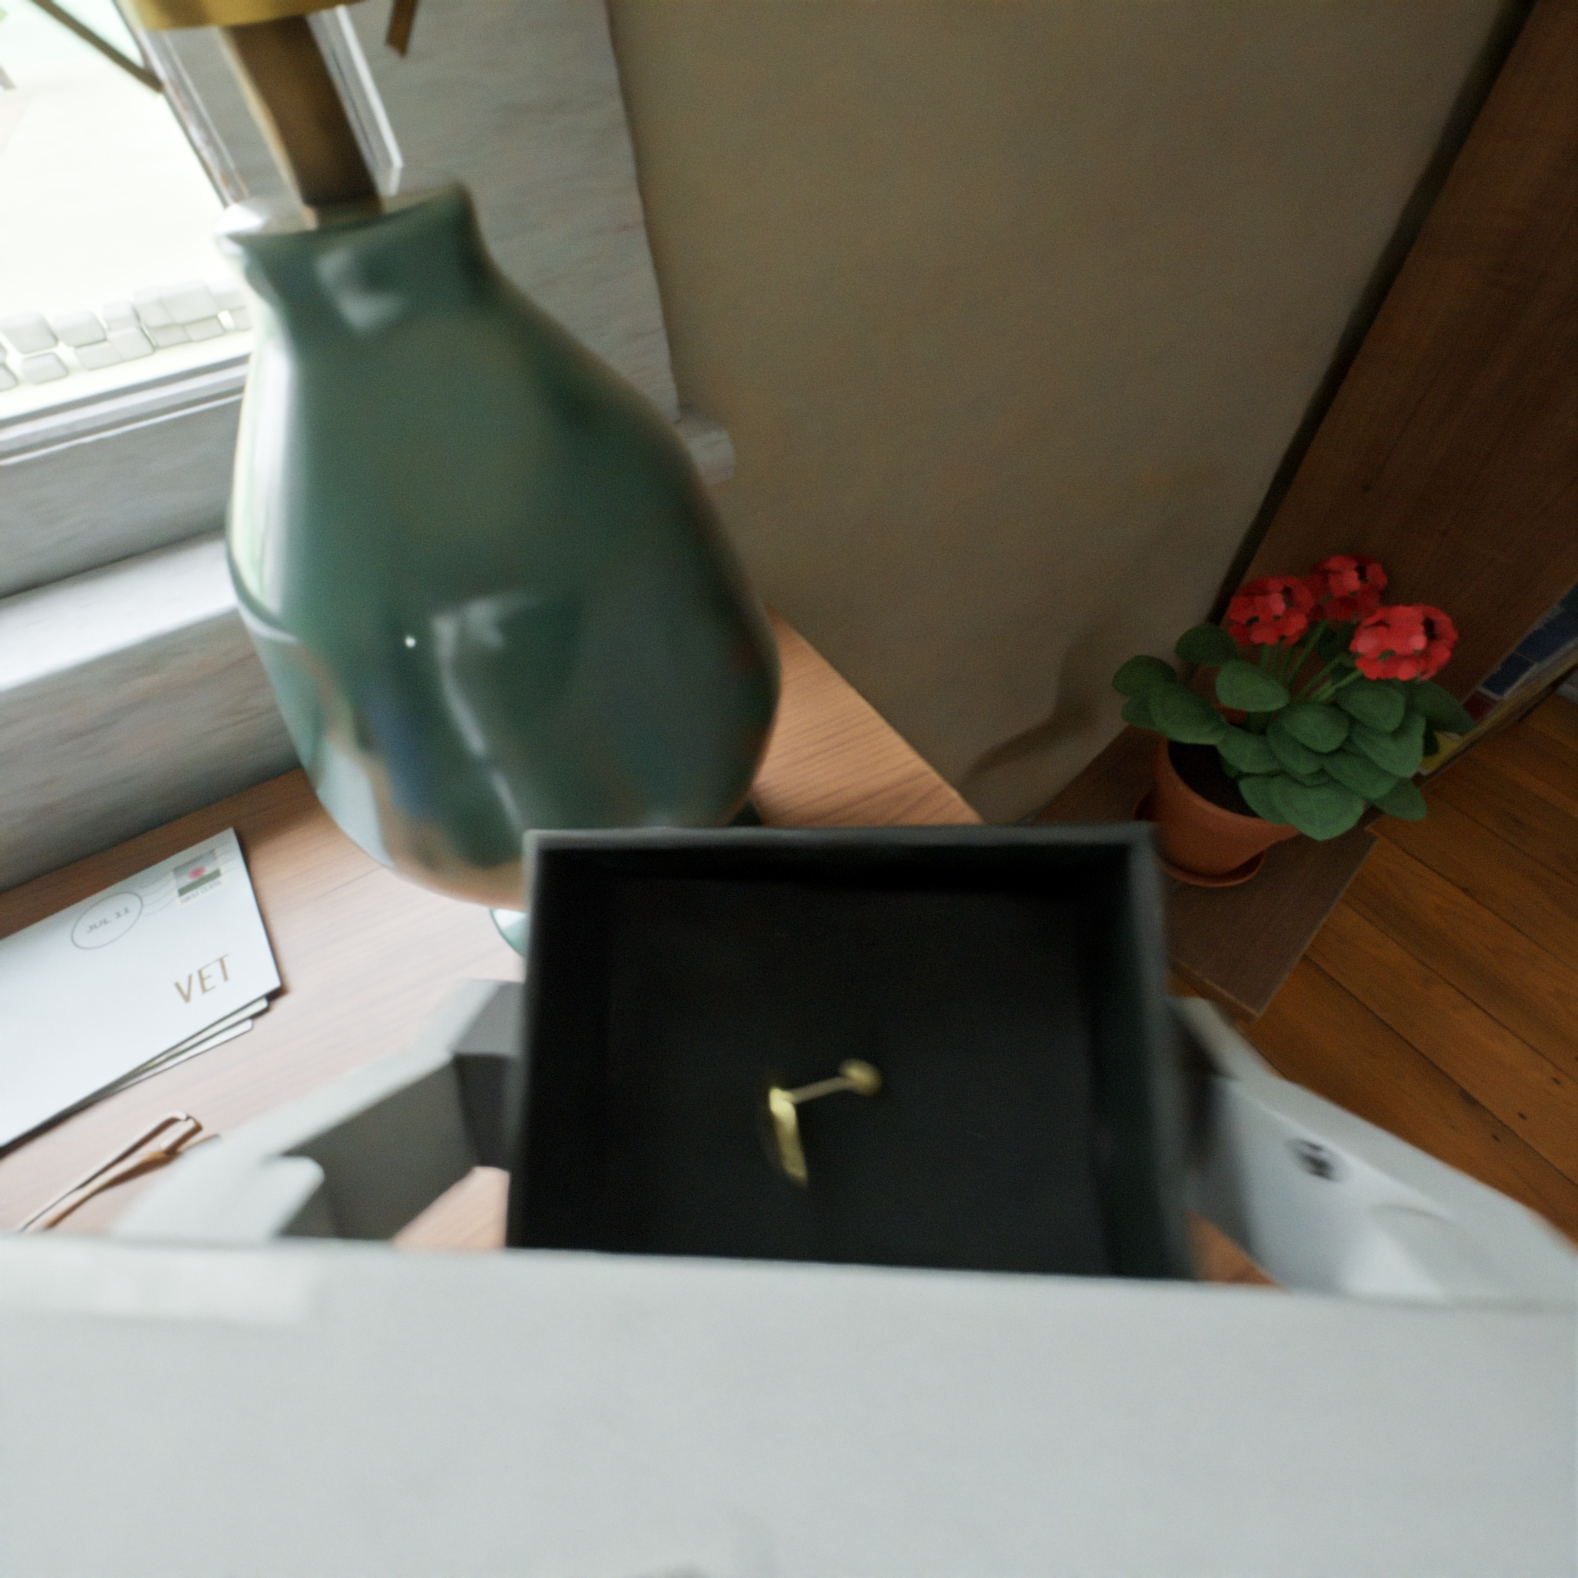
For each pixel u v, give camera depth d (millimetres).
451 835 188
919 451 524
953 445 538
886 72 354
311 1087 285
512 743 173
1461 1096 979
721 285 378
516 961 313
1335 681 593
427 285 141
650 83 310
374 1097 77
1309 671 886
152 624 313
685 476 187
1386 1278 60
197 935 325
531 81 277
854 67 346
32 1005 309
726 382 414
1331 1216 70
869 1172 93
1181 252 532
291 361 144
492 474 151
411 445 146
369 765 178
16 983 316
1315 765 560
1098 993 92
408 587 152
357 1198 77
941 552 610
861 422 481
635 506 169
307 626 158
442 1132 84
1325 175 559
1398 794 569
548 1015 85
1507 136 560
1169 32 417
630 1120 98
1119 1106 85
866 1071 92
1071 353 540
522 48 270
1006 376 521
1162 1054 73
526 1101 80
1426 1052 1016
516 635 160
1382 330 678
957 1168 92
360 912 333
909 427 505
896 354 461
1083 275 499
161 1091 288
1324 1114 73
